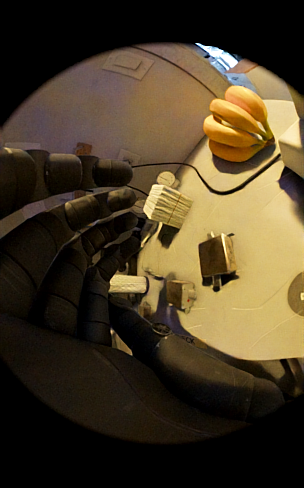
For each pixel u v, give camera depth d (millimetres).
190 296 157
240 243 120
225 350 90
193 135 212
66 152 169
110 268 107
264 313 72
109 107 109
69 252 63
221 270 111
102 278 97
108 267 105
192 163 243
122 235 600
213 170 175
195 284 175
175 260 239
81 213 63
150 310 287
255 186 103
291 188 60
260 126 71
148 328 66
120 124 160
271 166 78
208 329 126
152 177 333
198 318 149
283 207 72
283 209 72
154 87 82
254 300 88
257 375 263
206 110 138
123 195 92
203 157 206
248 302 93
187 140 226
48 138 100
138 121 164
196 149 235
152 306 290
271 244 84
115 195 87
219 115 73
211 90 77
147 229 418
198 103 122
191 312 165
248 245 110
